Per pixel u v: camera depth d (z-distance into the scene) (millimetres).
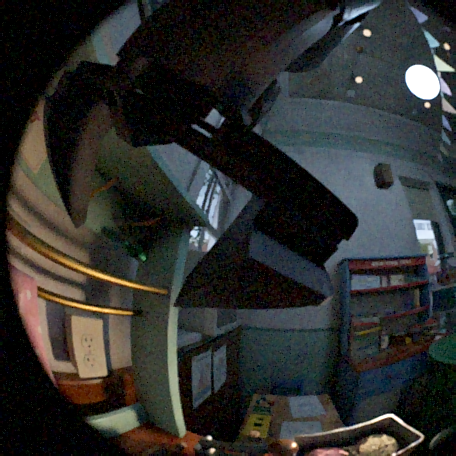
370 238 1497
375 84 1555
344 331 1050
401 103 1686
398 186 1753
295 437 121
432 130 1867
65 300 67
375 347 876
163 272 247
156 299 227
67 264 64
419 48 642
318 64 87
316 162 1934
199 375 480
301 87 1860
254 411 555
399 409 437
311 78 1704
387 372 628
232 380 877
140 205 238
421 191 1834
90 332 110
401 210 1608
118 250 268
